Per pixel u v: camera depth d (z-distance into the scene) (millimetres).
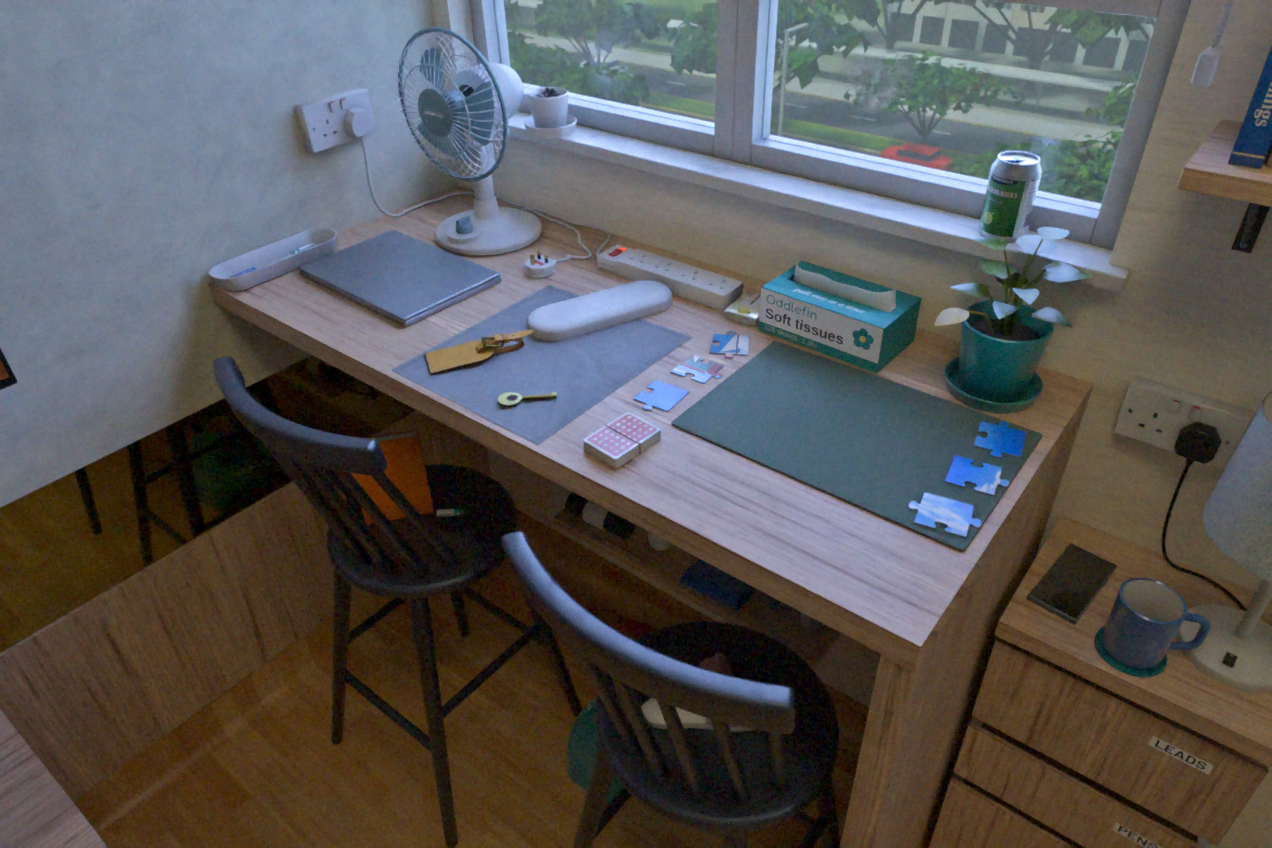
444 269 1587
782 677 1383
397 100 1609
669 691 924
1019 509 1115
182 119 1462
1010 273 1203
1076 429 1303
